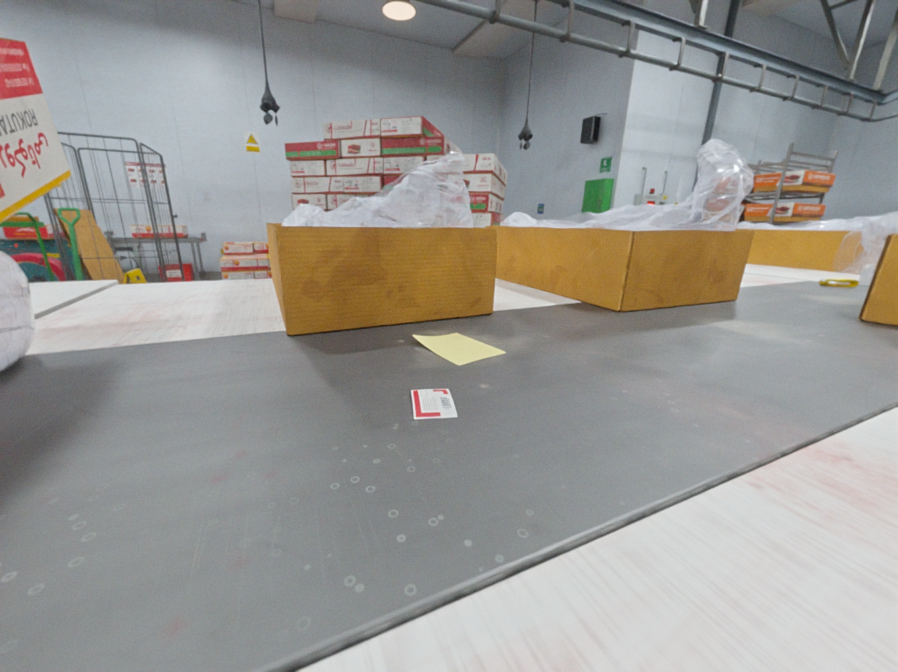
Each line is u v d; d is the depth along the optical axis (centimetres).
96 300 78.0
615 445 29.6
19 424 31.3
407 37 621.5
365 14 554.2
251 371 42.9
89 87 489.7
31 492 23.6
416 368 44.5
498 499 23.6
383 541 20.4
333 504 23.0
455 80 679.1
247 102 562.8
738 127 572.4
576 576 18.5
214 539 20.4
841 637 16.0
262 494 23.7
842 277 132.8
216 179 572.9
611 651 15.3
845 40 609.1
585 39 295.6
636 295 74.4
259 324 62.1
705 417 34.1
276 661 14.8
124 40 491.2
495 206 362.5
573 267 85.0
